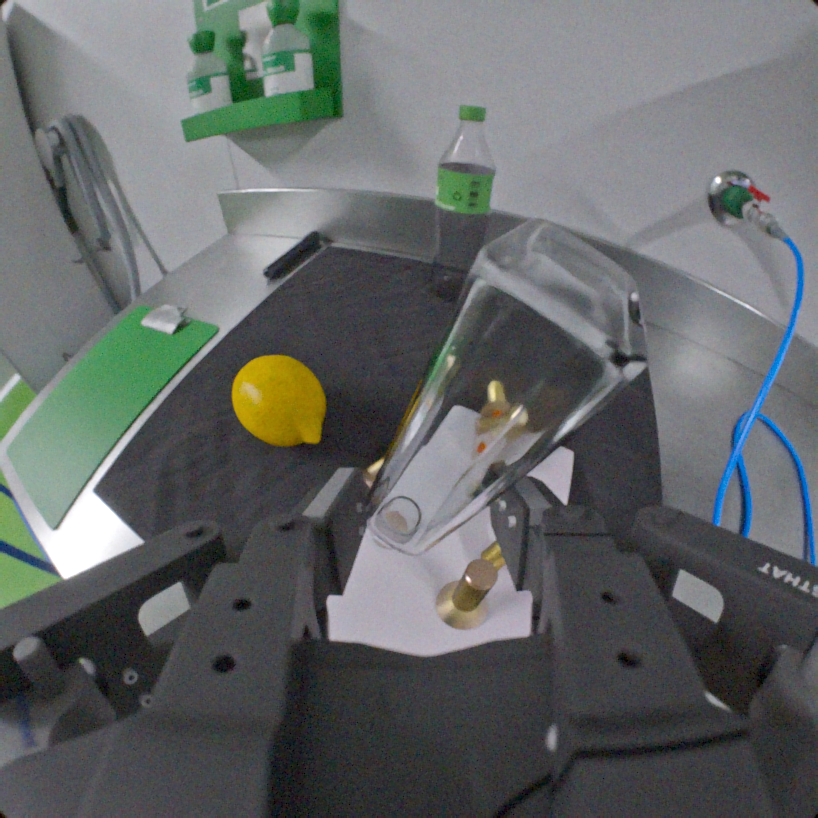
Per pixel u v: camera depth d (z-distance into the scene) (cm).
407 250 51.9
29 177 51.9
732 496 25.7
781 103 13.0
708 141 22.6
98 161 54.5
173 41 28.6
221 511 25.0
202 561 5.1
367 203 47.4
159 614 19.1
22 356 75.3
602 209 36.5
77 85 34.2
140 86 36.4
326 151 43.8
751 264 30.0
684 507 25.4
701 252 33.4
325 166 46.0
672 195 30.3
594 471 28.0
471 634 15.7
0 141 33.7
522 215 41.4
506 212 41.7
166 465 27.3
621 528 5.9
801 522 22.4
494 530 9.6
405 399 32.8
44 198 61.8
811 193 17.8
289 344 37.6
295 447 29.2
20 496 22.8
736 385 36.3
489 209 33.8
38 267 71.3
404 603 17.0
